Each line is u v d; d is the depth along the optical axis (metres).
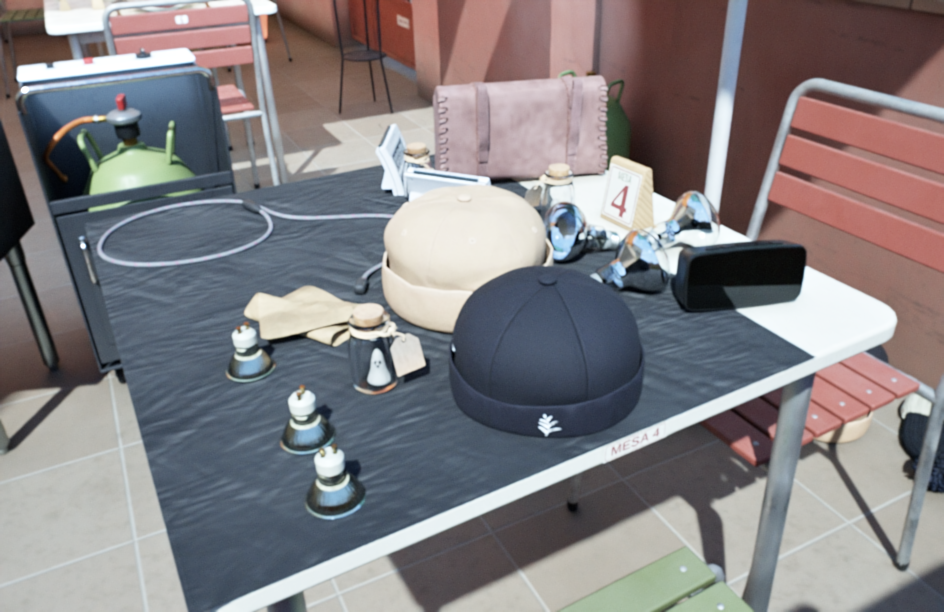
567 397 0.685
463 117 1.186
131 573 1.522
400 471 0.673
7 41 6.335
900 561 1.476
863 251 2.071
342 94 4.676
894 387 1.254
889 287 2.026
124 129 1.900
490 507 0.660
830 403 1.221
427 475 0.668
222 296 0.955
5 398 2.039
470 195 0.899
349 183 1.285
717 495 1.675
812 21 2.040
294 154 3.719
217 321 0.902
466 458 0.686
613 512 1.637
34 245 2.873
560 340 0.681
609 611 0.892
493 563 1.525
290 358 0.831
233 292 0.963
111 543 1.591
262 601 0.577
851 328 0.862
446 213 0.854
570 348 0.679
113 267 1.031
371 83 4.442
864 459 1.764
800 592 1.450
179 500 0.648
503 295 0.724
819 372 1.295
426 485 0.657
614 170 1.104
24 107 1.668
